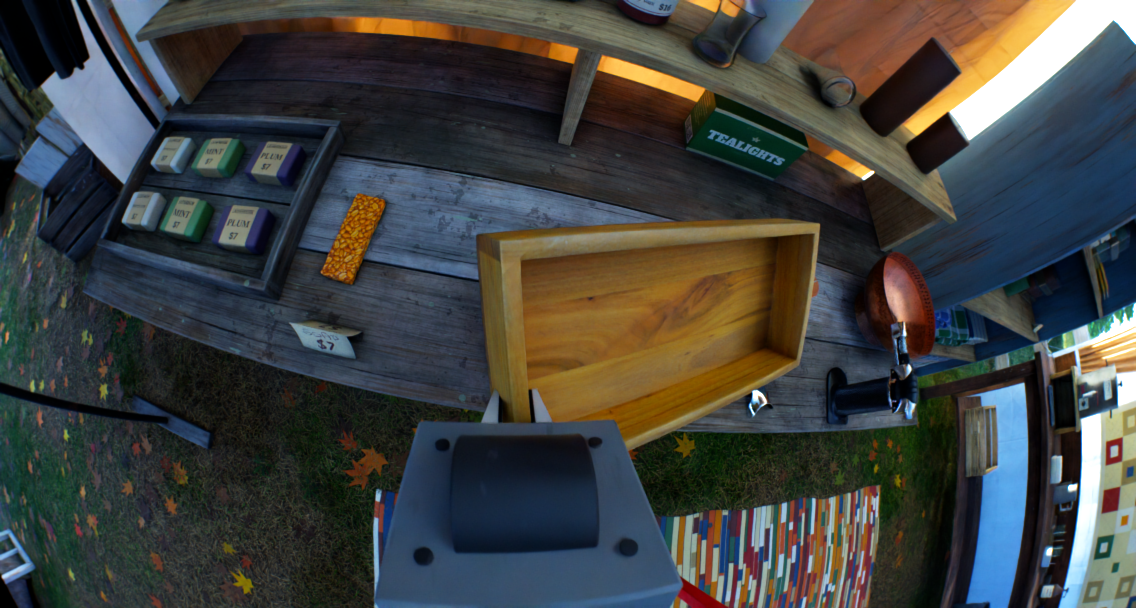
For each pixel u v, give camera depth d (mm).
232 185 383
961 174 598
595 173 547
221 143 368
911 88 401
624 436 246
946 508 1423
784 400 501
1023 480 1072
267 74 462
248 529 730
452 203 472
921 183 504
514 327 181
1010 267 466
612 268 253
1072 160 284
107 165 523
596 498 103
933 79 362
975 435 1271
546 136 549
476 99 543
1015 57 350
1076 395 701
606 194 539
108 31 296
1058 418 864
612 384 277
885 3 428
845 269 637
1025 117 390
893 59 533
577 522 99
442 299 428
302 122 411
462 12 335
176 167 342
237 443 812
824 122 444
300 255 395
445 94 532
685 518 1112
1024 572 573
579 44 373
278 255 354
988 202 524
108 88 420
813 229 307
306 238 404
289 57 485
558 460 110
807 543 1169
